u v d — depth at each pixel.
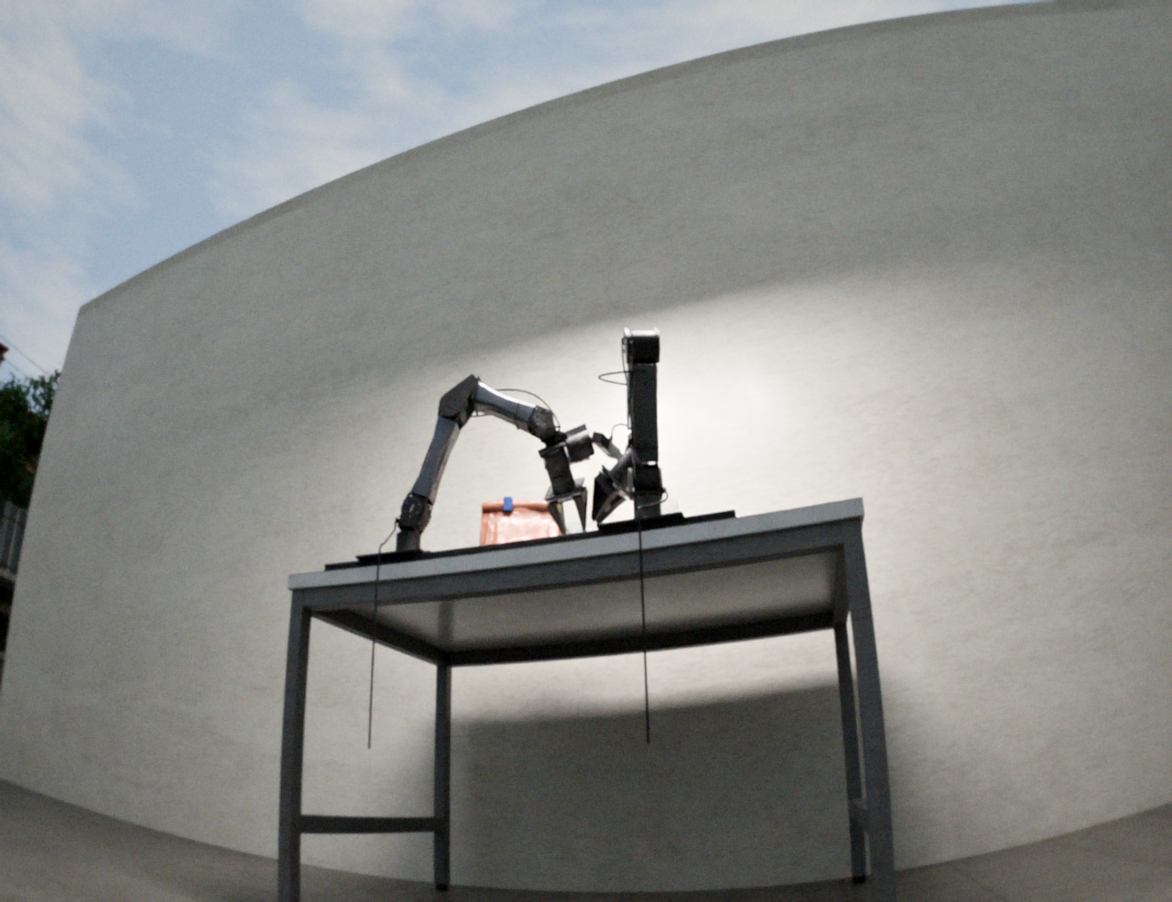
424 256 3.344
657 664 2.328
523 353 2.946
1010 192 2.483
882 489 2.282
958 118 2.675
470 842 2.301
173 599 3.148
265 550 3.045
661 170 3.061
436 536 2.774
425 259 3.334
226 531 3.170
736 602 1.880
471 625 2.028
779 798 2.051
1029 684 1.903
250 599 2.979
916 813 1.894
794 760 2.078
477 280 3.174
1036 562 2.021
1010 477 2.142
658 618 2.001
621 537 1.479
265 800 2.603
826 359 2.508
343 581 1.655
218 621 3.001
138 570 3.311
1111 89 2.473
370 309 3.341
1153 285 2.151
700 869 2.046
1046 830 1.726
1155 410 2.014
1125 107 2.422
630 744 2.260
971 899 1.218
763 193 2.847
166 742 2.870
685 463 2.547
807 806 2.014
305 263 3.646
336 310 3.423
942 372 2.345
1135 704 1.745
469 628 2.062
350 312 3.382
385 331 3.254
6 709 3.393
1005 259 2.401
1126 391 2.077
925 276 2.489
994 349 2.305
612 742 2.281
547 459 1.779
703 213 2.906
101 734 3.031
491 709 2.453
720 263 2.794
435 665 2.361
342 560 2.883
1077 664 1.864
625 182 3.101
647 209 3.007
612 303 2.891
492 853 2.264
